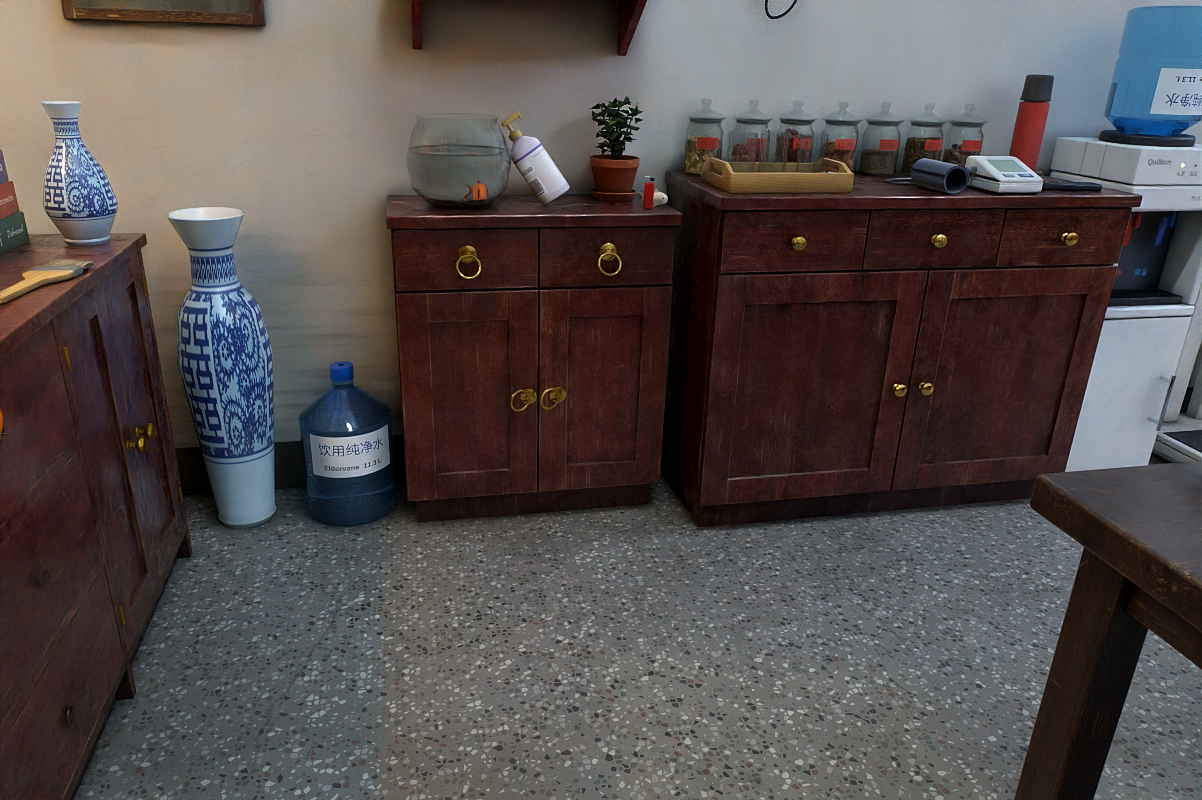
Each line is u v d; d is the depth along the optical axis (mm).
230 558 2044
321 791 1414
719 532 2220
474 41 2058
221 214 2014
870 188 2066
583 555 2100
